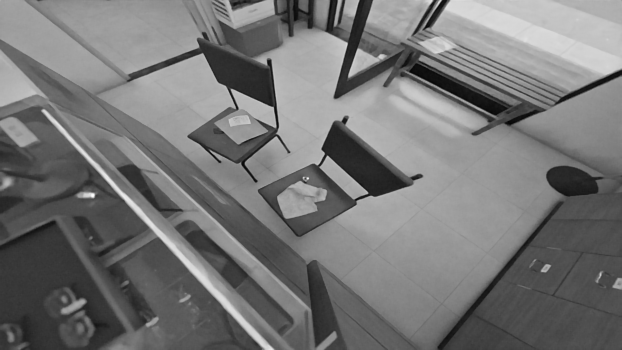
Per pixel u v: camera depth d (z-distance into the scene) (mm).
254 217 1101
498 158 1447
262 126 968
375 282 1094
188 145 1411
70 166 367
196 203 587
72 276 301
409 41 1304
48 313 282
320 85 1690
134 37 1869
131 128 853
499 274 1124
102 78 1508
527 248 1108
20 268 303
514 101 1688
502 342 794
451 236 1208
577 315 722
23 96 447
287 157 1396
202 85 1648
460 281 1109
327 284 716
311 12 1841
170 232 347
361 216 1241
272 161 1379
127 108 1527
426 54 1268
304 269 844
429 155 1439
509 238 1214
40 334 272
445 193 1322
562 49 1999
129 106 1536
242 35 1554
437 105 1639
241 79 732
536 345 721
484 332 868
